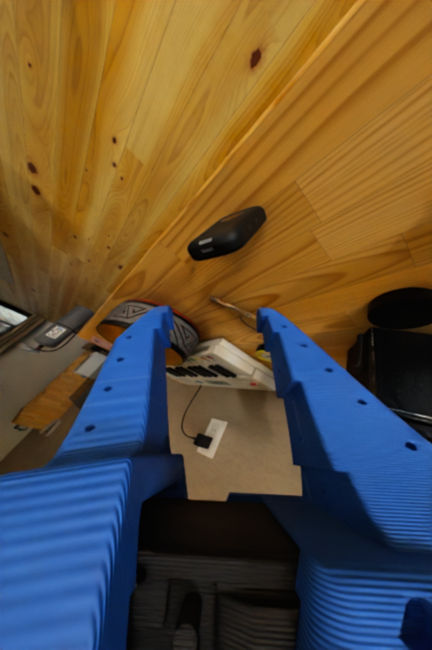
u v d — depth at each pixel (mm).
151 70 513
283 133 109
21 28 513
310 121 102
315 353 50
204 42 449
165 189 767
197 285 250
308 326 255
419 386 162
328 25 389
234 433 544
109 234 1073
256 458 455
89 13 461
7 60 576
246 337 333
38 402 2057
